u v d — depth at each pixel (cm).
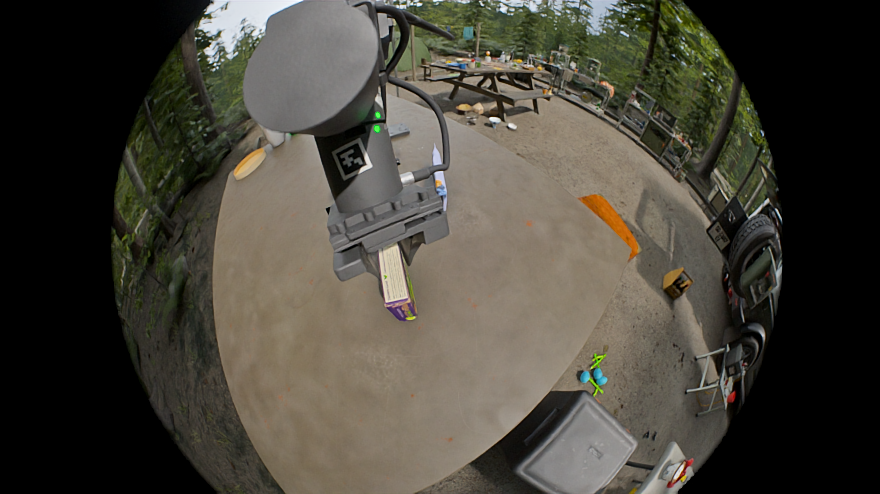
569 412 42.1
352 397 19.8
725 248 58.6
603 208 100.5
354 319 25.7
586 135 270.1
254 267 28.9
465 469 67.1
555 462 32.5
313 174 43.2
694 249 147.8
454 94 295.2
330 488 10.6
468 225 34.7
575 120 305.4
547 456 34.4
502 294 28.2
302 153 49.7
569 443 35.8
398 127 52.5
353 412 18.7
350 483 12.1
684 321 99.9
